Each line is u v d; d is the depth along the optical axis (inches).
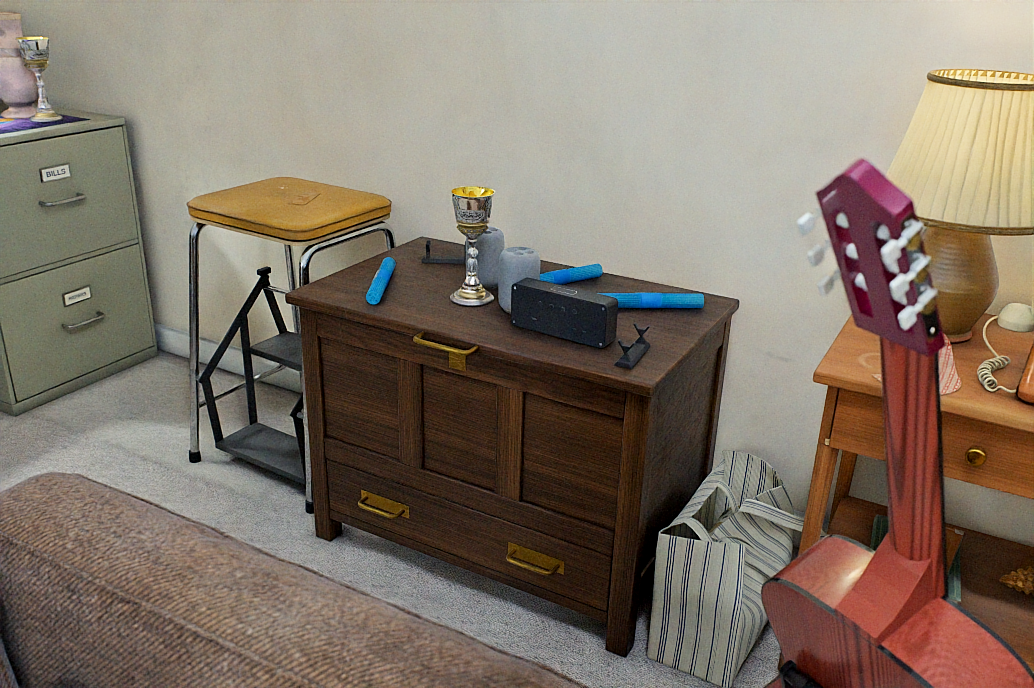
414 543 72.33
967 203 52.93
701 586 61.56
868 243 29.05
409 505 71.09
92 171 97.02
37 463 87.34
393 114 83.97
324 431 73.10
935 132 53.98
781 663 64.55
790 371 73.80
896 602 37.33
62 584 36.91
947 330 58.54
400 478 70.55
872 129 64.71
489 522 67.59
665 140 72.31
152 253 106.97
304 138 90.02
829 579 40.56
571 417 61.10
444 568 74.51
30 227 92.28
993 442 51.87
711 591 61.37
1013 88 51.20
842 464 71.37
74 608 36.64
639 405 57.84
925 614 37.82
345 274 72.66
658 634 64.80
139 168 103.08
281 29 86.87
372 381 68.88
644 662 65.38
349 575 73.35
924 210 54.23
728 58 67.84
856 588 38.64
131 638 35.26
